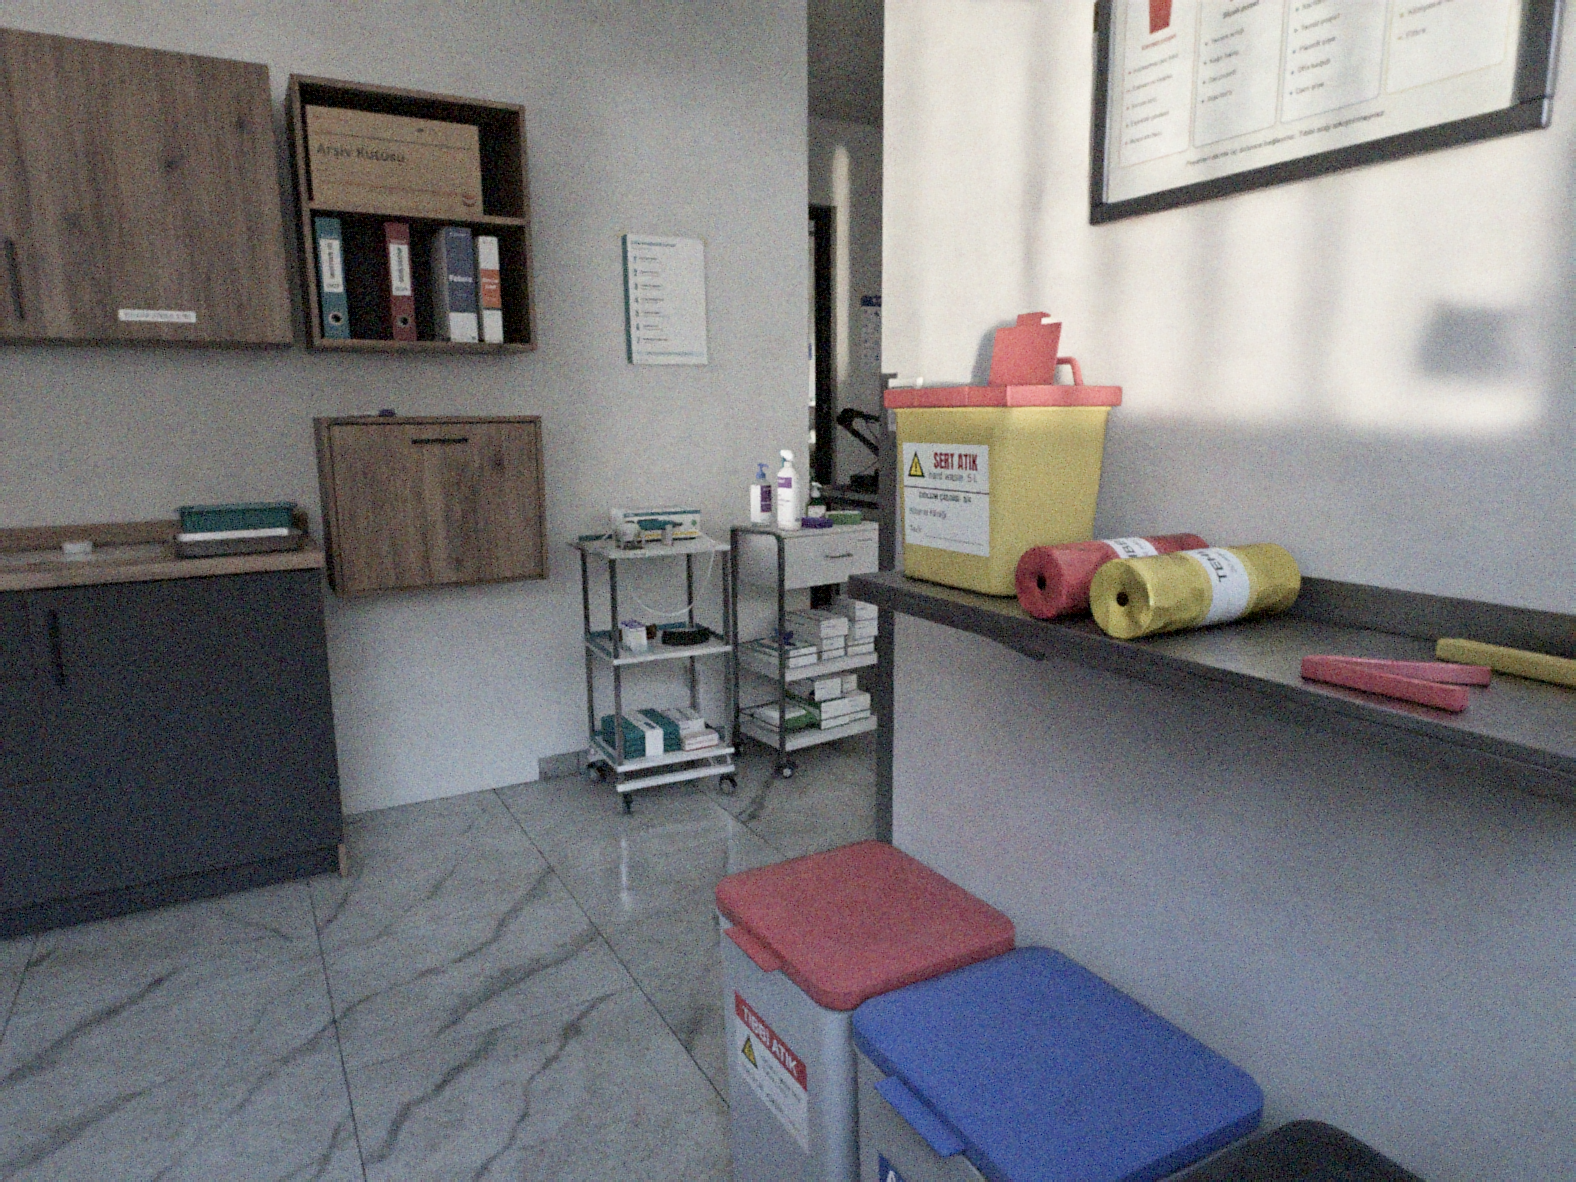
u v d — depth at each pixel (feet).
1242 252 3.304
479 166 9.310
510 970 7.485
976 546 3.628
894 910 4.502
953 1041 3.563
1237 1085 3.324
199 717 8.215
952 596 3.634
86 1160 5.607
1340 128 2.966
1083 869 4.217
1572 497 2.559
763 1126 4.647
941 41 4.506
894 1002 3.793
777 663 11.534
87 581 7.671
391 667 10.428
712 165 11.284
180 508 8.977
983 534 3.585
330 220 8.790
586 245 10.739
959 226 4.518
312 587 8.477
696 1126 5.829
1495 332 2.677
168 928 8.148
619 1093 6.119
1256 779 3.446
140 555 8.331
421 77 9.727
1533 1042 2.760
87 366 8.800
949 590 3.756
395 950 7.780
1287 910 3.389
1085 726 4.129
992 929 4.344
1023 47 4.073
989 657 4.619
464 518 9.687
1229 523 3.444
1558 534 2.594
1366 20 2.872
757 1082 4.641
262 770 8.506
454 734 10.851
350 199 8.826
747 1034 4.674
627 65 10.660
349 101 9.041
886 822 5.503
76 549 8.481
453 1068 6.368
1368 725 2.274
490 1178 5.447
